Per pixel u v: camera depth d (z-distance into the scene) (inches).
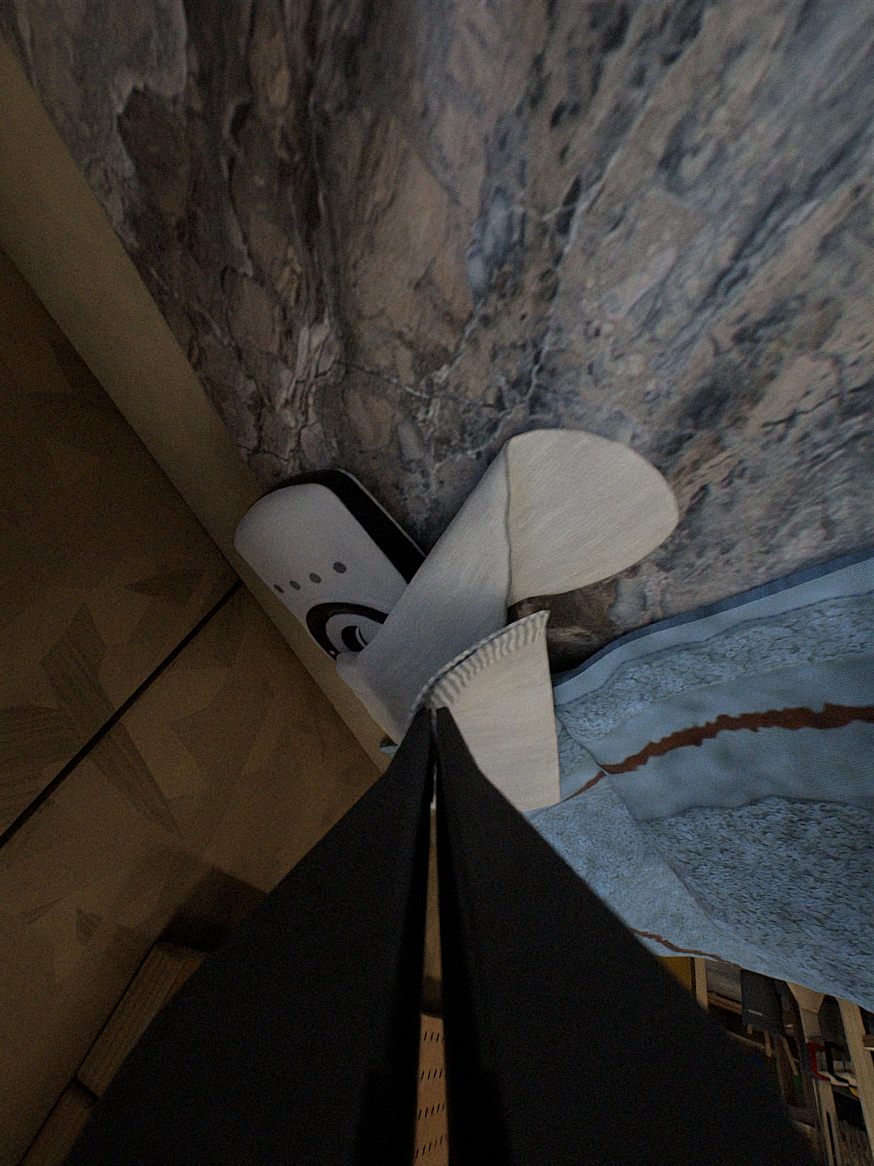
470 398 3.88
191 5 2.70
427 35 2.47
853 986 4.78
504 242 3.02
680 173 2.52
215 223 3.56
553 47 2.35
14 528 4.74
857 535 3.60
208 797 7.30
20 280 4.66
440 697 4.16
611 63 2.32
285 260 3.58
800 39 2.09
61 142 3.55
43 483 4.95
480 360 3.62
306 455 5.00
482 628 4.79
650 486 3.80
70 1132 5.22
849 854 4.57
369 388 4.14
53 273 4.46
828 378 2.95
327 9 2.53
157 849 6.52
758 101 2.25
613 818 8.51
